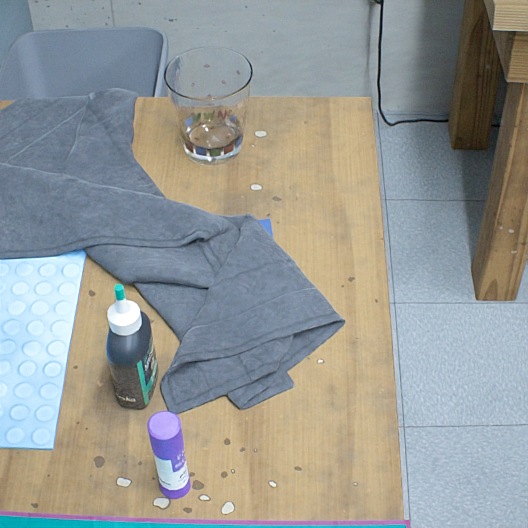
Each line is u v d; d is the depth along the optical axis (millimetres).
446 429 1869
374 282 965
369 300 950
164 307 932
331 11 2266
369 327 928
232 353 896
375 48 2343
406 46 2336
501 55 1617
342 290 958
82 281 970
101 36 1688
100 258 971
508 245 1941
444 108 2478
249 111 1136
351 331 926
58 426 859
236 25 2301
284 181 1059
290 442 847
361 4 2248
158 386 887
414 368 1965
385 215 2245
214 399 878
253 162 1079
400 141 2410
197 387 880
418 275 2126
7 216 1027
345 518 797
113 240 977
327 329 925
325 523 794
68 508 805
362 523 793
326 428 856
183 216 997
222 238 987
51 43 1698
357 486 817
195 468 831
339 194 1045
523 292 2090
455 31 2297
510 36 1543
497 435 1856
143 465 833
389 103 2471
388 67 2386
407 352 1992
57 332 925
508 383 1935
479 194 2287
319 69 2396
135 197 1013
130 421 863
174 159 1084
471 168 2346
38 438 847
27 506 806
